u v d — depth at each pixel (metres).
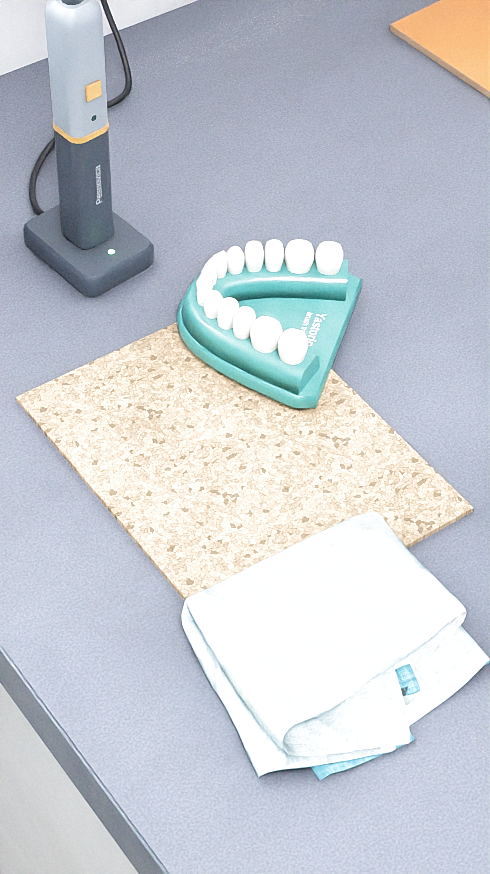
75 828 1.067
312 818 0.842
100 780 0.855
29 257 1.112
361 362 1.052
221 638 0.882
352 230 1.134
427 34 1.273
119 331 1.067
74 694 0.888
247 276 1.058
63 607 0.925
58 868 1.156
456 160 1.184
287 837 0.834
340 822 0.840
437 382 1.042
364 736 0.863
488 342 1.065
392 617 0.908
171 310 1.080
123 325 1.071
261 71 1.250
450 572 0.945
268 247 1.052
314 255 1.117
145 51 1.264
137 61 1.256
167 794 0.849
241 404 1.022
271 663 0.876
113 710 0.882
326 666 0.881
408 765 0.862
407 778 0.857
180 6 1.306
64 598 0.929
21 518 0.966
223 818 0.841
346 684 0.873
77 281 1.082
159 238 1.126
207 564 0.941
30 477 0.986
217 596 0.898
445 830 0.838
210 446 0.999
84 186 1.054
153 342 1.056
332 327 1.051
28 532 0.959
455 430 1.015
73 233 1.086
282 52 1.266
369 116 1.216
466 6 1.298
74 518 0.966
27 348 1.056
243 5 1.305
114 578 0.938
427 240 1.128
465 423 1.019
